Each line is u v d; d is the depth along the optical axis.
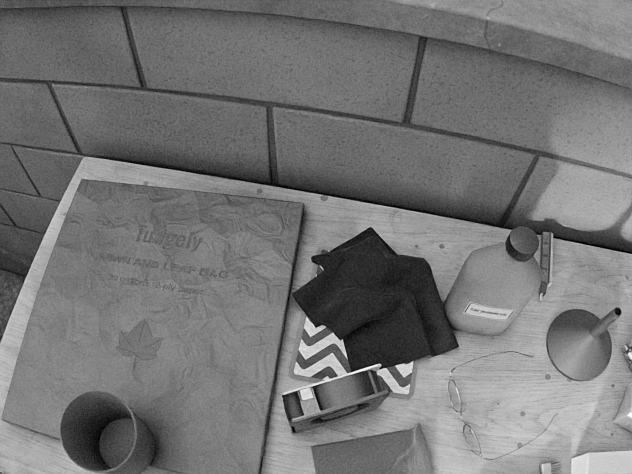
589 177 0.760
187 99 0.797
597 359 0.717
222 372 0.706
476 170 0.809
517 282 0.624
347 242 0.839
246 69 0.723
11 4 0.627
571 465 0.656
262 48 0.685
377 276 0.783
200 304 0.757
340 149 0.834
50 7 0.630
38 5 0.626
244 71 0.727
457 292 0.695
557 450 0.671
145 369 0.701
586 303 0.795
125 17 0.673
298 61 0.695
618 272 0.826
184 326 0.738
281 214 0.840
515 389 0.722
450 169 0.821
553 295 0.802
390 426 0.695
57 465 0.635
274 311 0.755
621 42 0.546
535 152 0.752
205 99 0.793
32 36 0.715
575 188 0.789
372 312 0.748
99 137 0.921
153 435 0.653
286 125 0.810
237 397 0.688
